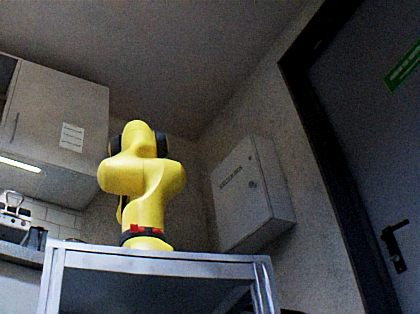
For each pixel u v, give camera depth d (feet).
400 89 4.706
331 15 6.169
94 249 2.712
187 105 8.360
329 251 4.481
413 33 4.711
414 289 3.561
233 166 6.444
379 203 4.480
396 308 3.604
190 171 8.308
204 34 7.296
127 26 7.433
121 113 8.740
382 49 5.202
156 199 3.577
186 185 8.002
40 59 8.164
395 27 5.053
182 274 2.555
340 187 4.950
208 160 8.160
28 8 7.499
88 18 7.450
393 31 5.074
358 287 3.859
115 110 8.711
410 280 3.655
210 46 7.428
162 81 8.074
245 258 2.606
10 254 4.021
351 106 5.509
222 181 6.599
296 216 5.280
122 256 2.674
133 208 3.533
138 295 3.085
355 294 3.860
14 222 5.055
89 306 3.339
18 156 6.226
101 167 3.950
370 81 5.275
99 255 2.684
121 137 4.920
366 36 5.581
